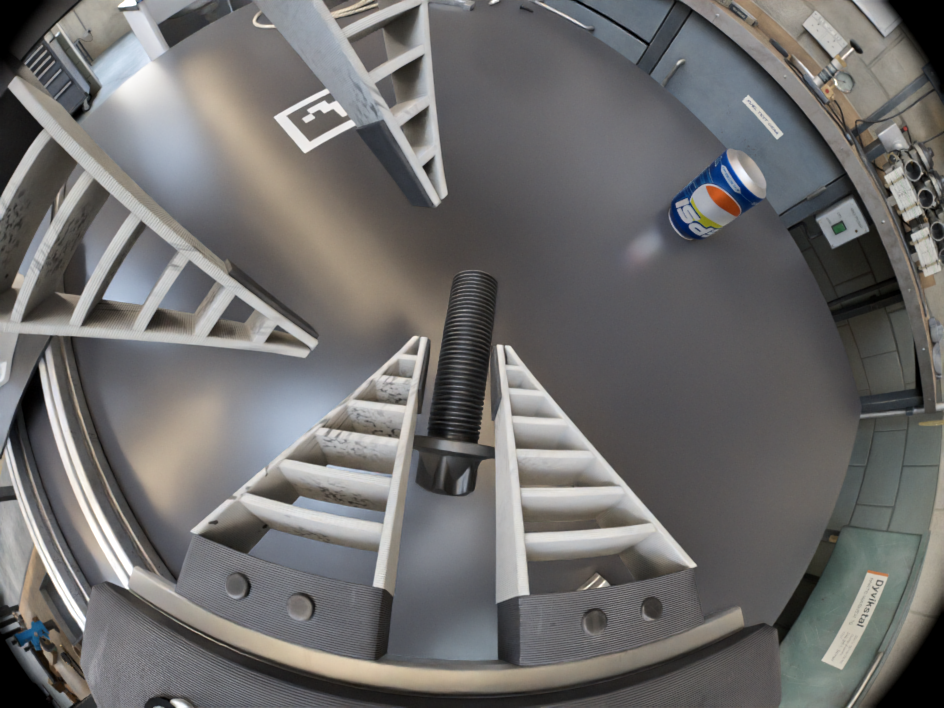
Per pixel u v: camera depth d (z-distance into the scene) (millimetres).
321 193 264
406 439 63
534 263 274
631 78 379
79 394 181
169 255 233
